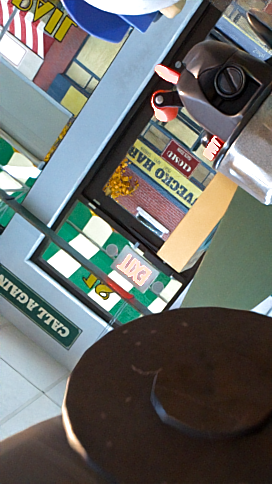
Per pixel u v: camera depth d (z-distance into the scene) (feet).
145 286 20.260
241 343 0.174
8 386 18.292
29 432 0.166
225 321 0.179
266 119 1.489
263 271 6.807
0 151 25.120
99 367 0.170
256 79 1.495
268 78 1.499
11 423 17.030
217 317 0.180
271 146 1.502
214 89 1.535
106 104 18.982
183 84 1.541
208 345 0.174
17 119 20.028
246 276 6.858
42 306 20.900
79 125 19.299
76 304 20.639
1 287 21.064
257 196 1.606
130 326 0.179
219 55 1.509
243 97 1.538
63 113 19.666
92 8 0.897
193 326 0.178
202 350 0.170
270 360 0.170
